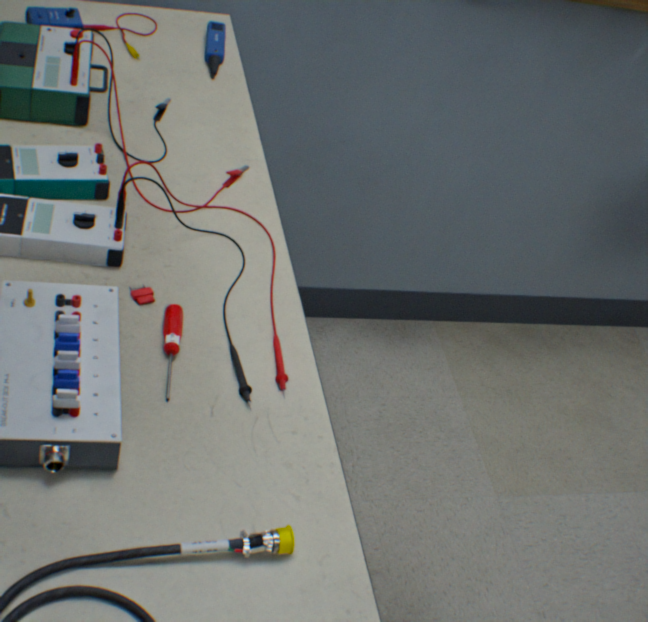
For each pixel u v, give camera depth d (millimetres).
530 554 2352
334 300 2734
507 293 2845
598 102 2459
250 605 1110
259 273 1500
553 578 2316
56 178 1496
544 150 2529
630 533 2461
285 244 1560
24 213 1427
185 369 1335
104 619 1059
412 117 2390
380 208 2557
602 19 2301
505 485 2485
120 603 1069
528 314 2912
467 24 2249
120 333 1355
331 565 1170
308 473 1258
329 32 2200
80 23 1839
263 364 1372
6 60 1642
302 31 2186
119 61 1827
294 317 1450
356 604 1140
